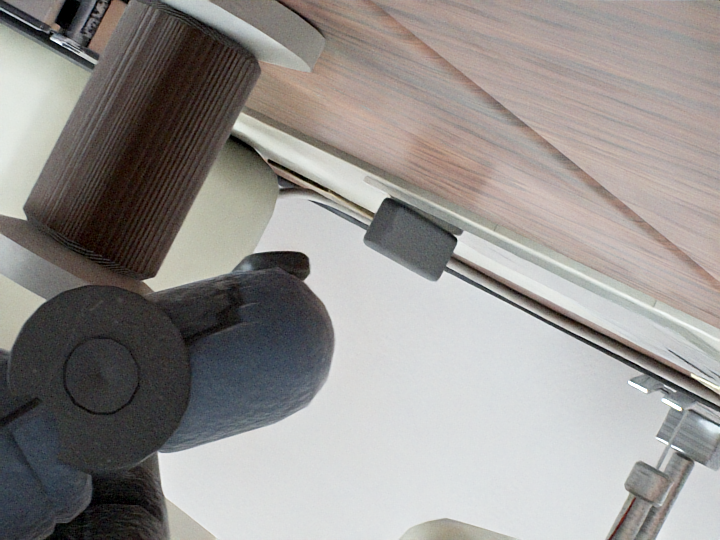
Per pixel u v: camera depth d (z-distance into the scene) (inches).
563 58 4.53
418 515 31.25
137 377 5.17
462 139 8.03
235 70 6.75
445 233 14.92
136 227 6.69
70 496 5.14
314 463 33.31
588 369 29.88
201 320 5.37
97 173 6.62
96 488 5.73
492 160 8.26
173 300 5.41
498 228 12.93
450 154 9.14
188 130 6.70
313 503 32.99
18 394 5.05
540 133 6.31
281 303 5.47
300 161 18.92
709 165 4.96
